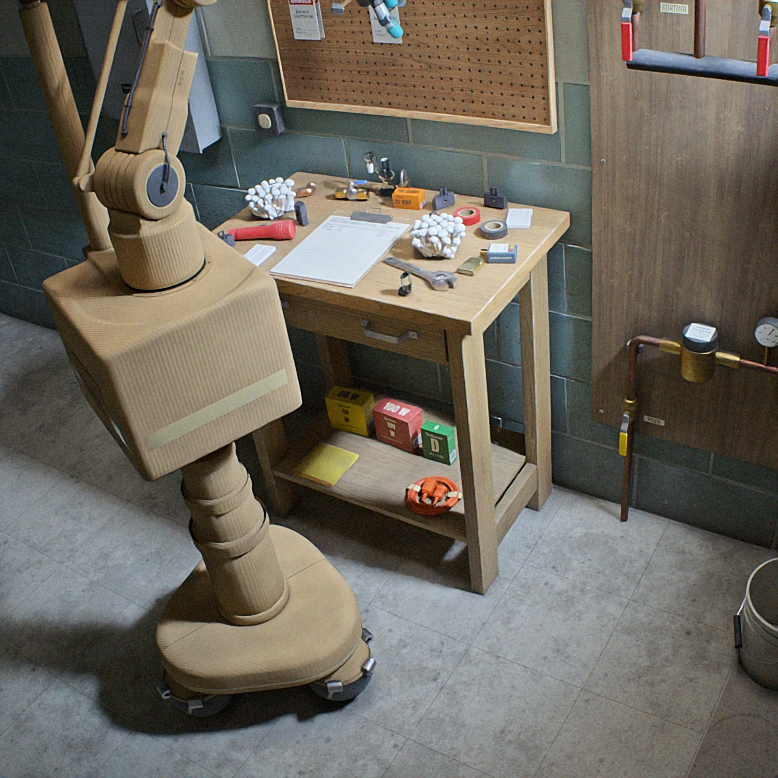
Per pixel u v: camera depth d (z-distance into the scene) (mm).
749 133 1741
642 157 1908
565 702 2095
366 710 2155
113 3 2320
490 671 2197
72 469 3039
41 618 2516
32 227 3431
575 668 2167
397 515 2394
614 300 2168
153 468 1587
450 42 1989
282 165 2529
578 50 1861
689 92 1762
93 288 1622
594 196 2031
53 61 1496
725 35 1650
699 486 2377
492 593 2392
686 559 2384
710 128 1782
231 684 2011
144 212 1479
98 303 1574
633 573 2375
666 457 2384
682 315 2084
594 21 1783
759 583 2059
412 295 1902
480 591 2387
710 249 1944
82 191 1642
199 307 1513
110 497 2900
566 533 2524
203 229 1751
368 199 2293
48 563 2692
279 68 2292
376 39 2029
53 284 1654
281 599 2095
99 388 1567
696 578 2327
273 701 2209
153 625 2451
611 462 2507
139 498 2878
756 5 1581
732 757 1905
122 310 1542
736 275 1945
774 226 1827
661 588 2320
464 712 2114
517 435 2576
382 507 2420
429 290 1909
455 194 2257
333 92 2250
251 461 2952
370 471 2539
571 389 2432
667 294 2074
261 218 2295
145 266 1538
